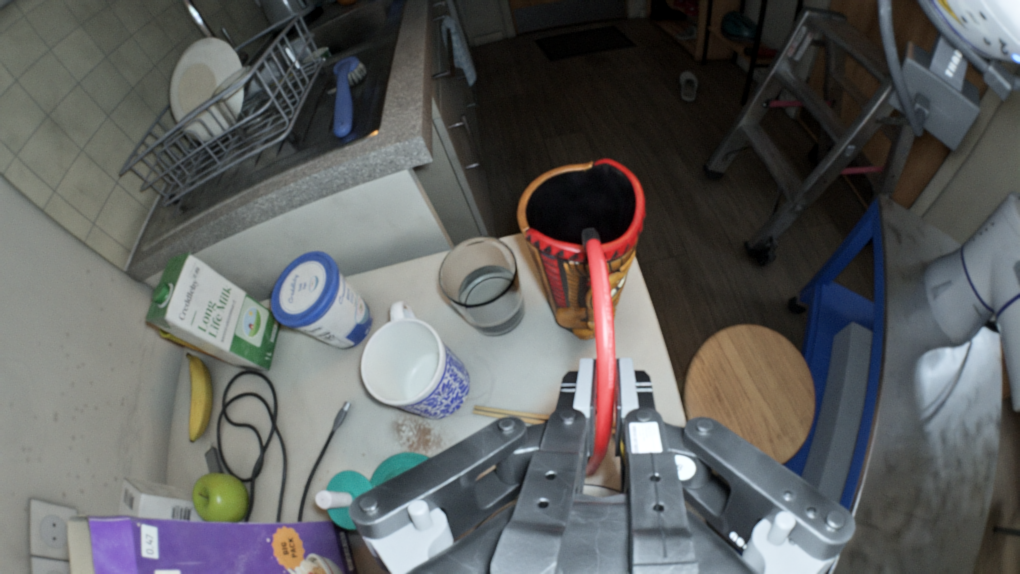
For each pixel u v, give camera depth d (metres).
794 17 0.995
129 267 0.458
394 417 0.407
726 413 0.560
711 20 1.474
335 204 0.432
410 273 0.498
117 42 0.384
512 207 1.478
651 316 0.389
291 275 0.401
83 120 0.347
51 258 0.309
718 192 1.278
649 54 1.829
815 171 0.760
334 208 0.438
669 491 0.069
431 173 0.810
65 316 0.329
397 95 0.423
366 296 0.499
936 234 0.421
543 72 1.926
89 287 0.383
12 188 0.225
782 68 0.818
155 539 0.142
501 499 0.106
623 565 0.059
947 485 0.235
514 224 1.434
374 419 0.412
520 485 0.110
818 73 1.053
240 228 0.437
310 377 0.460
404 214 0.466
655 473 0.075
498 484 0.111
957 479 0.226
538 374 0.392
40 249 0.287
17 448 0.194
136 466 0.400
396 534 0.082
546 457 0.088
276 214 0.428
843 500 0.352
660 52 1.822
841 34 0.555
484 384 0.401
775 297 1.034
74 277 0.353
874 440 0.343
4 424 0.183
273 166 0.422
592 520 0.073
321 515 0.367
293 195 0.406
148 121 0.507
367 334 0.462
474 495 0.098
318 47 0.818
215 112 0.468
